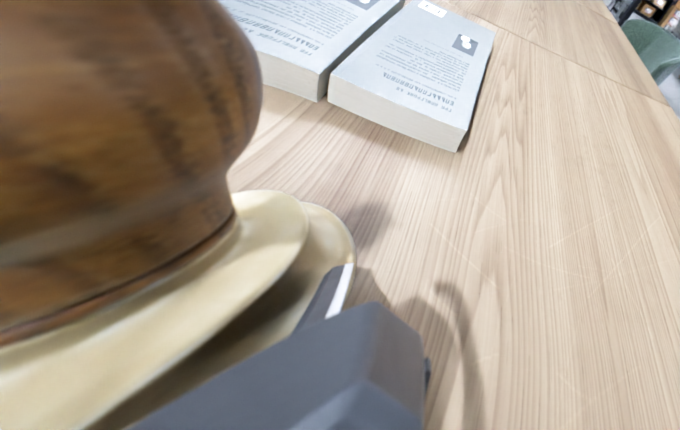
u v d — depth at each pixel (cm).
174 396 6.3
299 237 7.5
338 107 16.9
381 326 5.4
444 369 9.7
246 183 10.8
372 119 17.9
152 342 5.7
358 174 14.4
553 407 10.5
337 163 14.0
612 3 167.2
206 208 5.2
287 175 11.8
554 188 23.5
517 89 33.0
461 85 23.4
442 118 19.2
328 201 12.1
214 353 6.5
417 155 18.4
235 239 6.4
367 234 12.1
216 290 6.2
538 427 9.9
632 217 25.4
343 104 16.9
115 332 5.5
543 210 20.9
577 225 21.3
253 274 6.5
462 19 32.9
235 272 6.4
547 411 10.3
